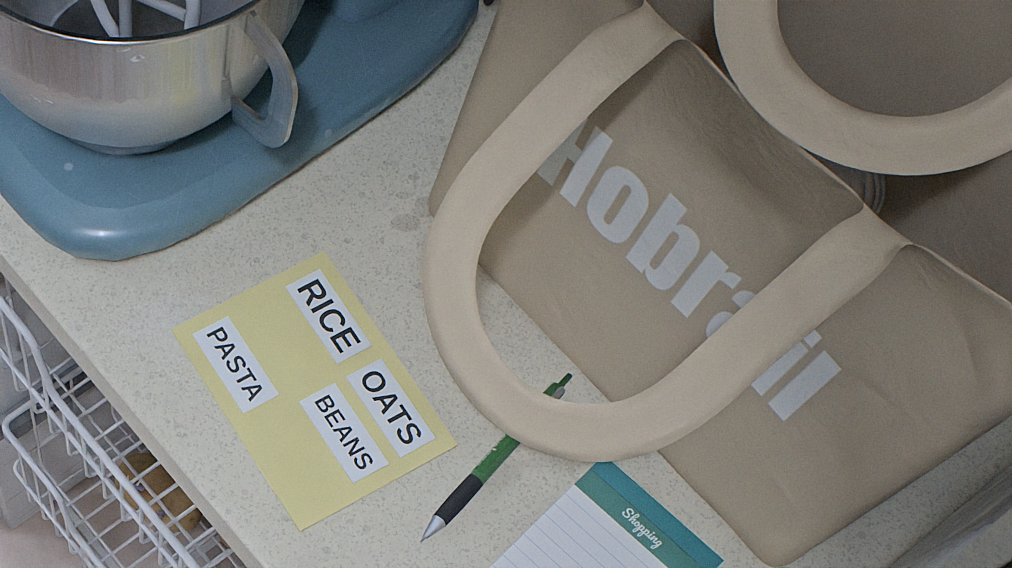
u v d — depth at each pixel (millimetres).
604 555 765
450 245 594
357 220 839
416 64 838
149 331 814
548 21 648
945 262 532
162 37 649
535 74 680
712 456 751
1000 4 645
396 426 794
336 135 831
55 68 678
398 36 837
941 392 583
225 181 807
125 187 802
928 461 613
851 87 740
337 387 801
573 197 718
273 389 800
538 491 784
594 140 678
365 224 838
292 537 774
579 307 771
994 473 790
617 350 764
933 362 580
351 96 826
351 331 813
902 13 689
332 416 795
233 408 797
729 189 627
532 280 792
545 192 734
